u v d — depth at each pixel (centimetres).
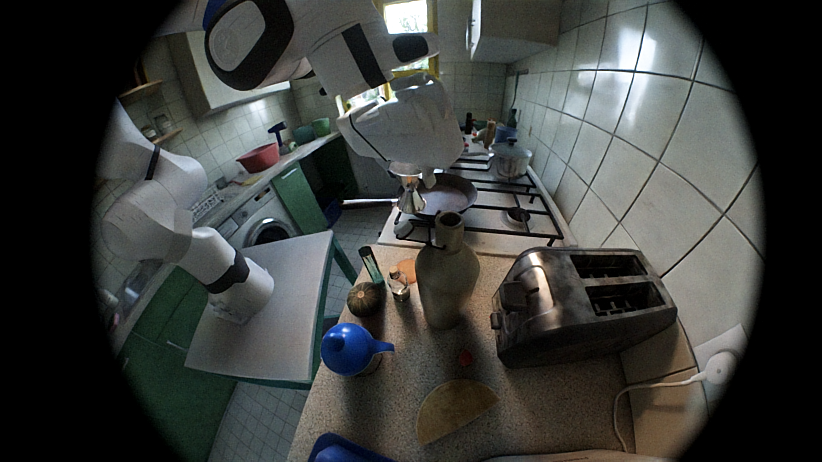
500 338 25.7
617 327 13.4
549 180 62.3
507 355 22.6
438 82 11.6
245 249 51.2
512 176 64.0
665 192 17.4
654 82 14.7
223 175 100.6
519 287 21.0
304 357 28.6
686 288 12.6
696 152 10.8
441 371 26.1
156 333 31.5
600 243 34.4
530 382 23.2
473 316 33.0
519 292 20.5
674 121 13.4
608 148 30.9
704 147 9.3
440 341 29.9
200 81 49.6
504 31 45.3
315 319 35.5
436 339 30.2
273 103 130.3
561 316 15.5
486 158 90.3
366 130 20.9
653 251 19.8
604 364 22.2
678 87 10.5
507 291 20.8
